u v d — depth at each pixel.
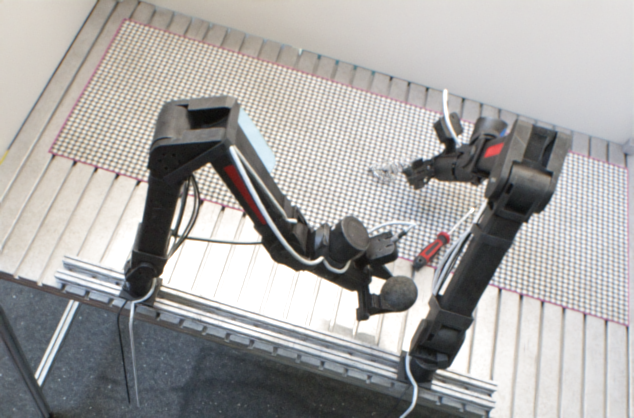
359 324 1.175
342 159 1.345
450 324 0.985
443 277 1.004
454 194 1.343
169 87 1.370
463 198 1.342
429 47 1.391
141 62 1.391
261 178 0.819
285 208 0.871
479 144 1.053
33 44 1.222
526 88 1.416
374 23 1.375
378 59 1.449
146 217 0.900
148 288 1.080
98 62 1.376
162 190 0.840
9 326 1.422
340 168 1.333
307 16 1.402
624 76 1.334
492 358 1.195
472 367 1.166
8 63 1.151
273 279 1.194
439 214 1.314
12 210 1.184
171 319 1.128
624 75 1.332
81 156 1.258
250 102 1.382
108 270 1.135
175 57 1.412
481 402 1.113
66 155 1.255
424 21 1.342
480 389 1.140
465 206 1.333
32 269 1.135
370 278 0.990
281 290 1.185
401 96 1.453
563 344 1.218
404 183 1.339
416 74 1.457
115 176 1.254
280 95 1.403
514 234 0.889
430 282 1.237
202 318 1.114
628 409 1.177
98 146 1.275
